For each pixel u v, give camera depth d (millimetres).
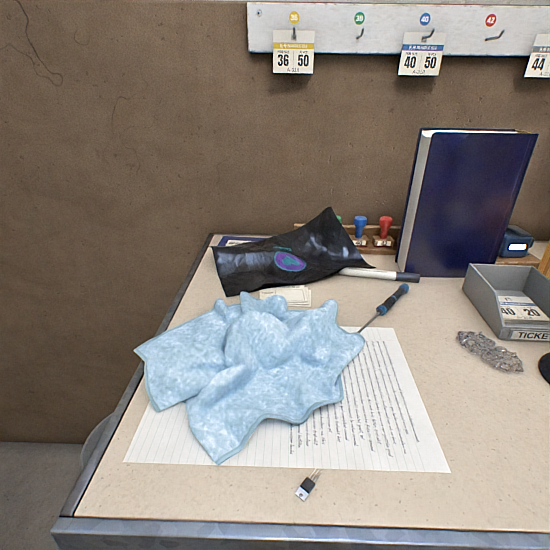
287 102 673
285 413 351
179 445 336
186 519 281
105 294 896
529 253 681
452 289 594
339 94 664
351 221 785
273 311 482
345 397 389
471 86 652
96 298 903
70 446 1186
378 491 301
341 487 304
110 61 648
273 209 776
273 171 737
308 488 298
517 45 607
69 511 285
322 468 318
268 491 300
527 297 553
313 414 369
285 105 676
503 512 288
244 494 298
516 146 522
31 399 1090
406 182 740
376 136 698
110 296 899
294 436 346
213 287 589
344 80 653
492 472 317
